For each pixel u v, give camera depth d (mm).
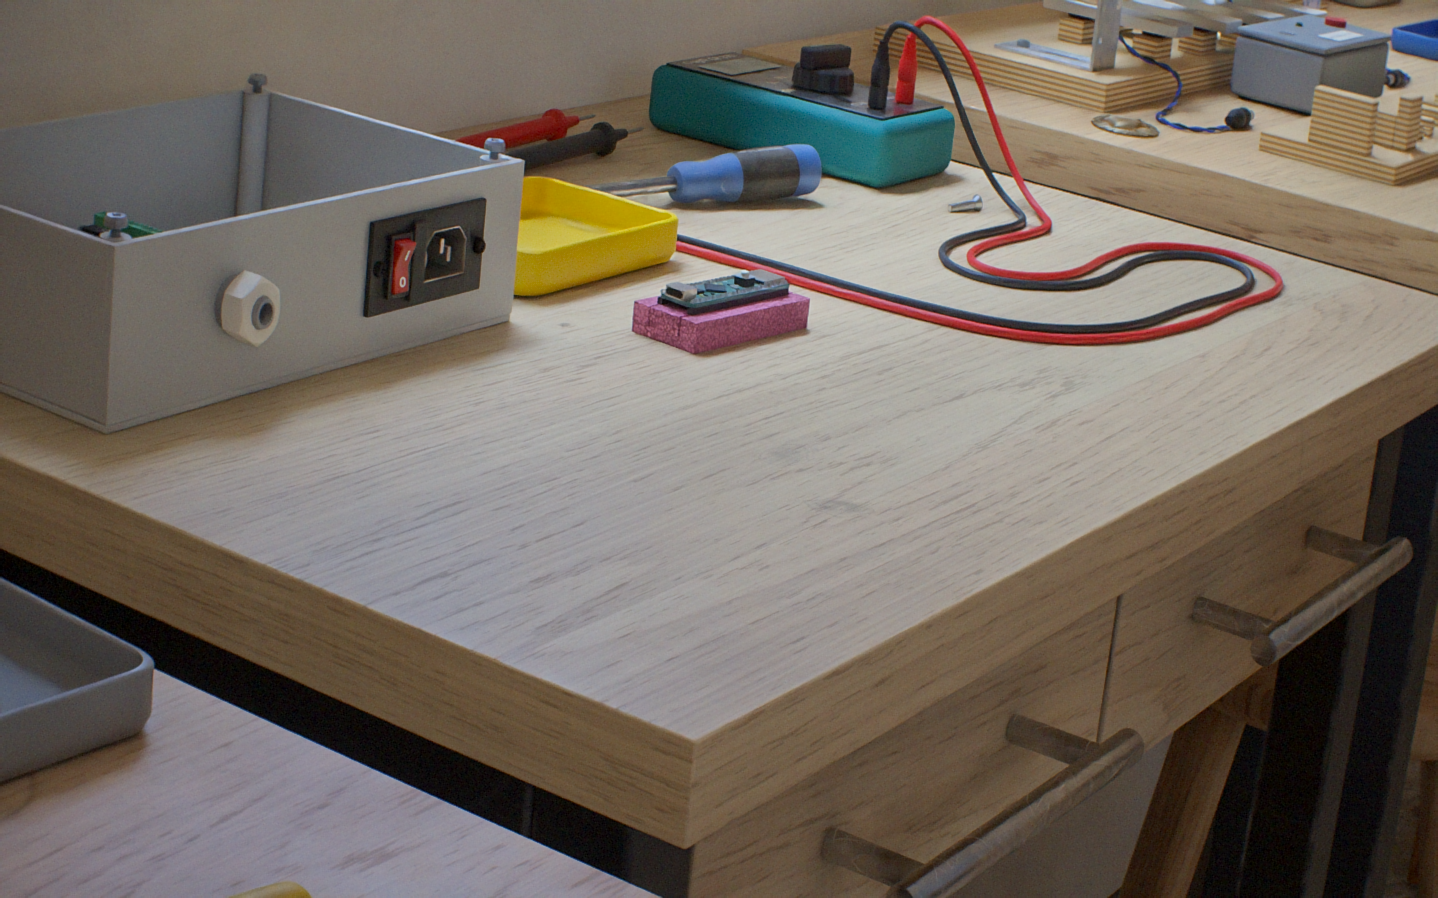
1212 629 1142
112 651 742
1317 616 1120
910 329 1131
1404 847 2781
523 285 1095
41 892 645
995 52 1559
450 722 772
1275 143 1477
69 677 751
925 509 923
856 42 1625
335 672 793
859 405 1023
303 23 1258
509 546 842
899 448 982
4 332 906
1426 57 1895
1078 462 993
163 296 896
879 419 1011
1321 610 1125
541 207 1214
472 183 1027
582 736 747
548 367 1018
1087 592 933
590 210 1202
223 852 679
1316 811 1336
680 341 1061
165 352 903
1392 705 1428
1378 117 1486
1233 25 1646
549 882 688
